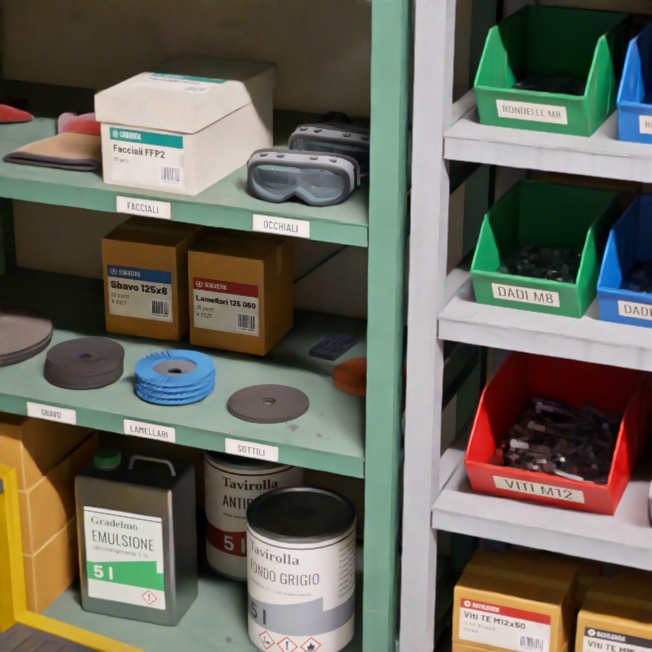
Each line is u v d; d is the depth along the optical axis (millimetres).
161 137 2397
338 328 2891
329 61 2792
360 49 2765
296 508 2739
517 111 2208
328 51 2786
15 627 2593
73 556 2943
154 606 2815
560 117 2189
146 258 2792
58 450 2853
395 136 2239
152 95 2411
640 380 2483
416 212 2268
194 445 2549
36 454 2782
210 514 2958
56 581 2897
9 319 2856
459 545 2983
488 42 2219
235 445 2513
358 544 3084
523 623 2552
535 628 2548
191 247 2832
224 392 2649
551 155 2174
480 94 2206
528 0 2579
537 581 2588
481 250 2330
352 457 2451
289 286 2846
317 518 2710
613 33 2231
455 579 2981
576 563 2832
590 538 2356
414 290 2312
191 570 2861
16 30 2990
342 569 2701
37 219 3121
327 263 2933
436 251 2279
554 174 2630
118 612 2845
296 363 2754
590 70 2370
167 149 2400
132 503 2751
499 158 2201
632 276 2381
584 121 2180
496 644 2584
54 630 2583
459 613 2588
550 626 2537
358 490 3081
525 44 2387
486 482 2440
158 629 2821
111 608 2847
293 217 2344
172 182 2417
